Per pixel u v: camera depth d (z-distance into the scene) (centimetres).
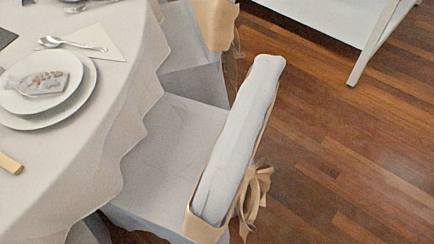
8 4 94.1
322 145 143.3
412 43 176.3
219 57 114.0
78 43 79.8
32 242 60.4
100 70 75.9
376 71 166.4
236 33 126.4
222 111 101.8
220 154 54.5
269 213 127.2
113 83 73.2
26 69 73.9
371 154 139.3
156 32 92.4
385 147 140.8
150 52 90.7
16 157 63.3
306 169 137.1
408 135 143.5
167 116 101.9
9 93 69.6
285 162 139.7
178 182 88.7
